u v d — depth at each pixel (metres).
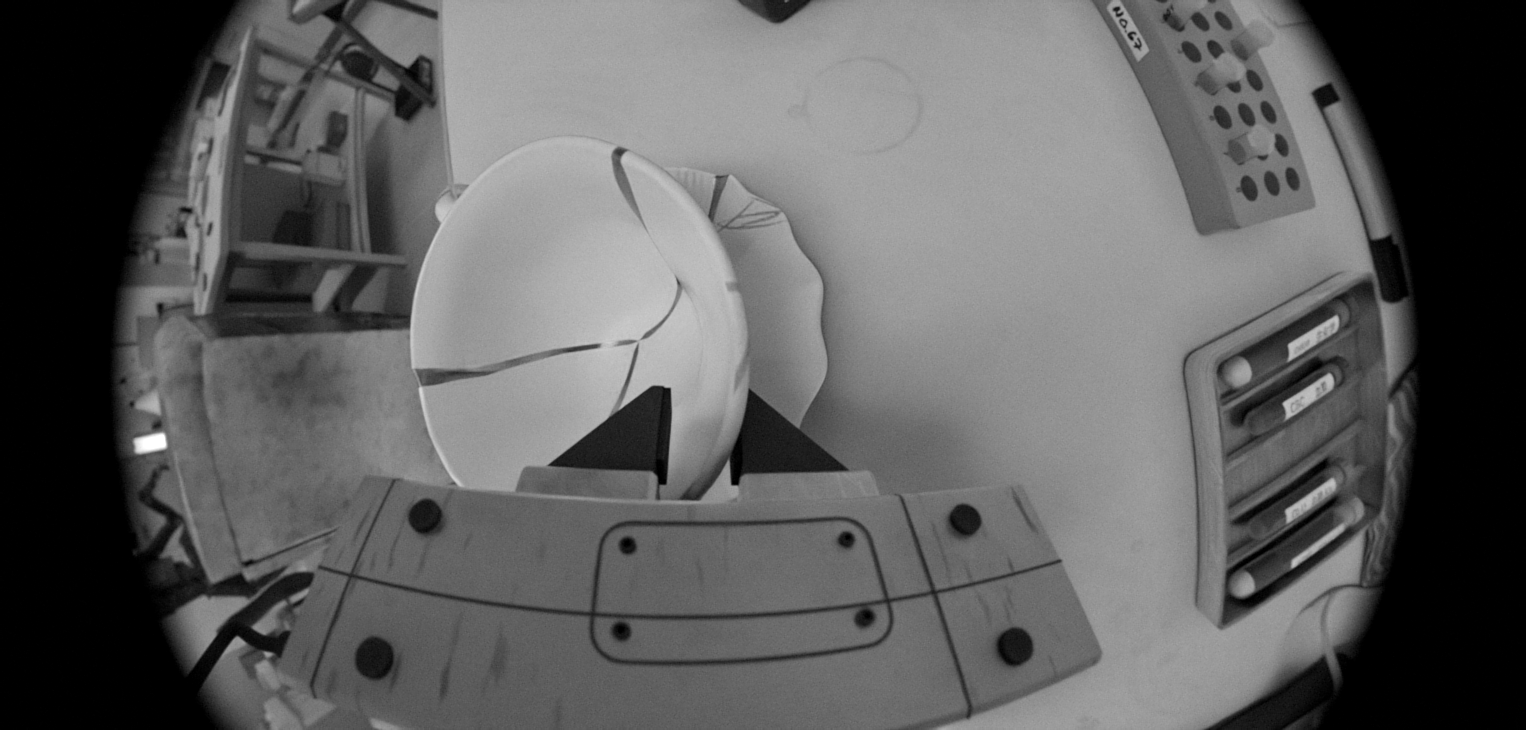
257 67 0.625
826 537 0.063
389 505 0.052
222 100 0.592
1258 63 0.078
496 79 0.189
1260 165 0.087
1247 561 0.121
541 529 0.056
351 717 1.757
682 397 0.153
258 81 1.417
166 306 0.677
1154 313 0.131
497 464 0.126
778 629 0.050
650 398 0.107
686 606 0.051
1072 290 0.140
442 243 0.109
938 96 0.142
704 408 0.113
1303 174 0.080
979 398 0.153
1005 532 0.065
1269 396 0.114
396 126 1.313
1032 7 0.124
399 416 0.990
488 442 0.129
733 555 0.058
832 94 0.152
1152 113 0.118
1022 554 0.062
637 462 0.089
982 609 0.054
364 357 0.848
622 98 0.172
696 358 0.152
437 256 0.110
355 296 1.466
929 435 0.159
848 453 0.167
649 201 0.100
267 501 0.568
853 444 0.166
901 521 0.066
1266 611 0.119
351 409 0.820
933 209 0.149
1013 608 0.054
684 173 0.153
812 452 0.099
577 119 0.178
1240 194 0.092
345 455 0.805
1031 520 0.068
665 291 0.152
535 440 0.140
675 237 0.106
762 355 0.159
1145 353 0.134
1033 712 0.158
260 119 1.497
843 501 0.068
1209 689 0.130
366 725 1.829
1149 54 0.102
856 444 0.166
